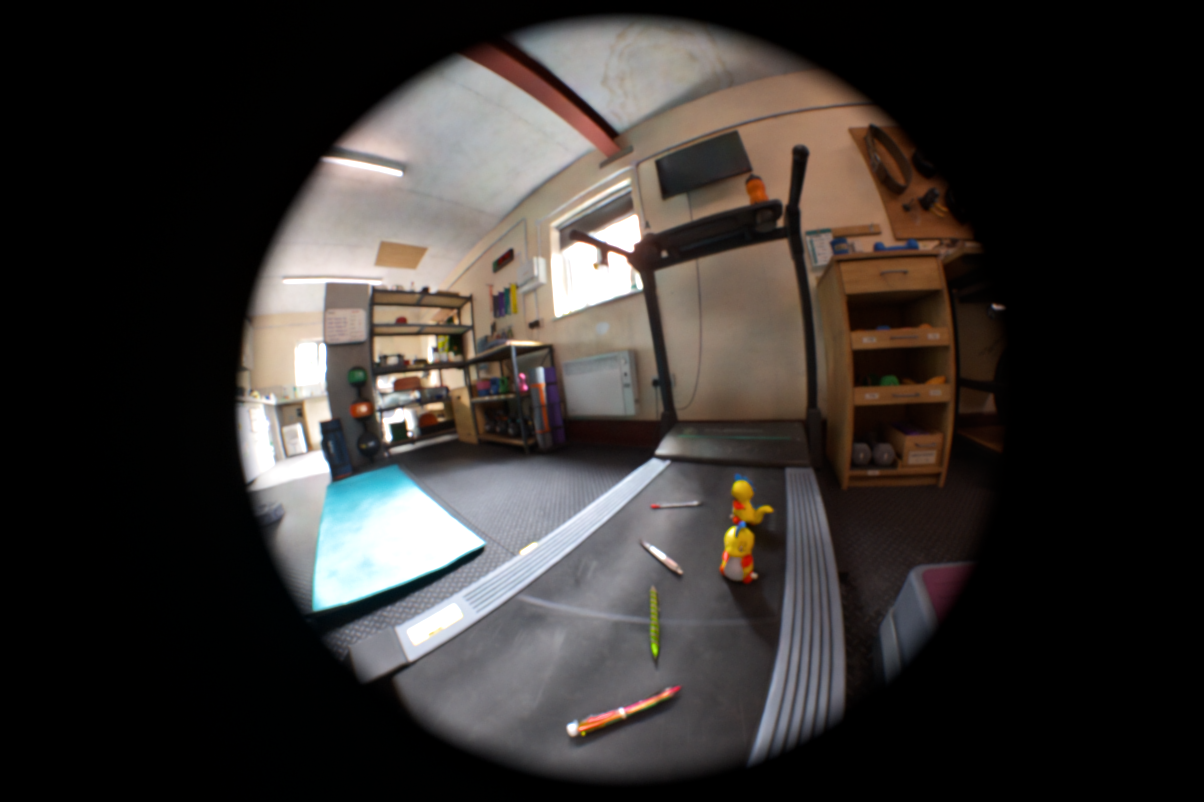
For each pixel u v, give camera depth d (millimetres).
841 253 650
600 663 239
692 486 749
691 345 1442
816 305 1042
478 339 2674
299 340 2335
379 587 430
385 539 666
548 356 2130
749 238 847
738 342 1293
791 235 747
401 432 2111
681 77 873
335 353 1446
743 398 1324
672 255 1053
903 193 607
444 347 3247
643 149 1349
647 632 286
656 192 1376
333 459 1289
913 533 410
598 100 1058
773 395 1233
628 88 972
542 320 2088
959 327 619
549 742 125
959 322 615
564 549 500
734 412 1362
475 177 1561
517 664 229
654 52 687
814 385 875
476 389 2275
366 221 1480
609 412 1723
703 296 1354
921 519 439
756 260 1161
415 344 4283
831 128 713
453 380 3454
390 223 1684
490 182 1682
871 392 663
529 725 143
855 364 946
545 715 159
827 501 646
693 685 193
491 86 765
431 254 2538
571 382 1881
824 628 214
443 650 227
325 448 1254
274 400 1876
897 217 684
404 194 1413
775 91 782
